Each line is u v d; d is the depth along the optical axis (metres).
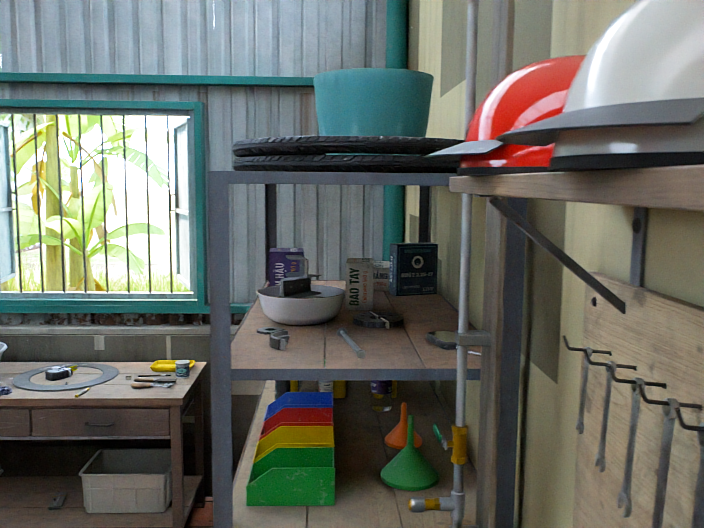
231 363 1.376
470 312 1.909
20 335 3.565
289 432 1.771
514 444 1.370
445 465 1.749
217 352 1.324
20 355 3.577
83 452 3.655
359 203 3.618
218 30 3.487
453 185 0.918
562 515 1.163
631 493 0.863
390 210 3.448
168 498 3.210
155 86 3.514
